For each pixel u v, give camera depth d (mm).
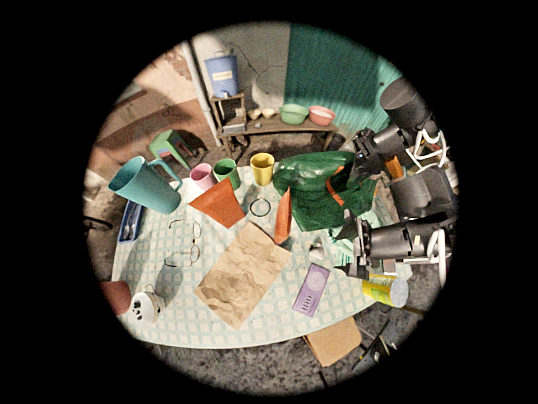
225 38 472
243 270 282
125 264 253
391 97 89
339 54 658
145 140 1013
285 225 152
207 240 314
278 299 254
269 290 264
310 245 316
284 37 522
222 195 181
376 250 135
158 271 262
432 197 76
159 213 344
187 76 649
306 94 1089
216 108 842
